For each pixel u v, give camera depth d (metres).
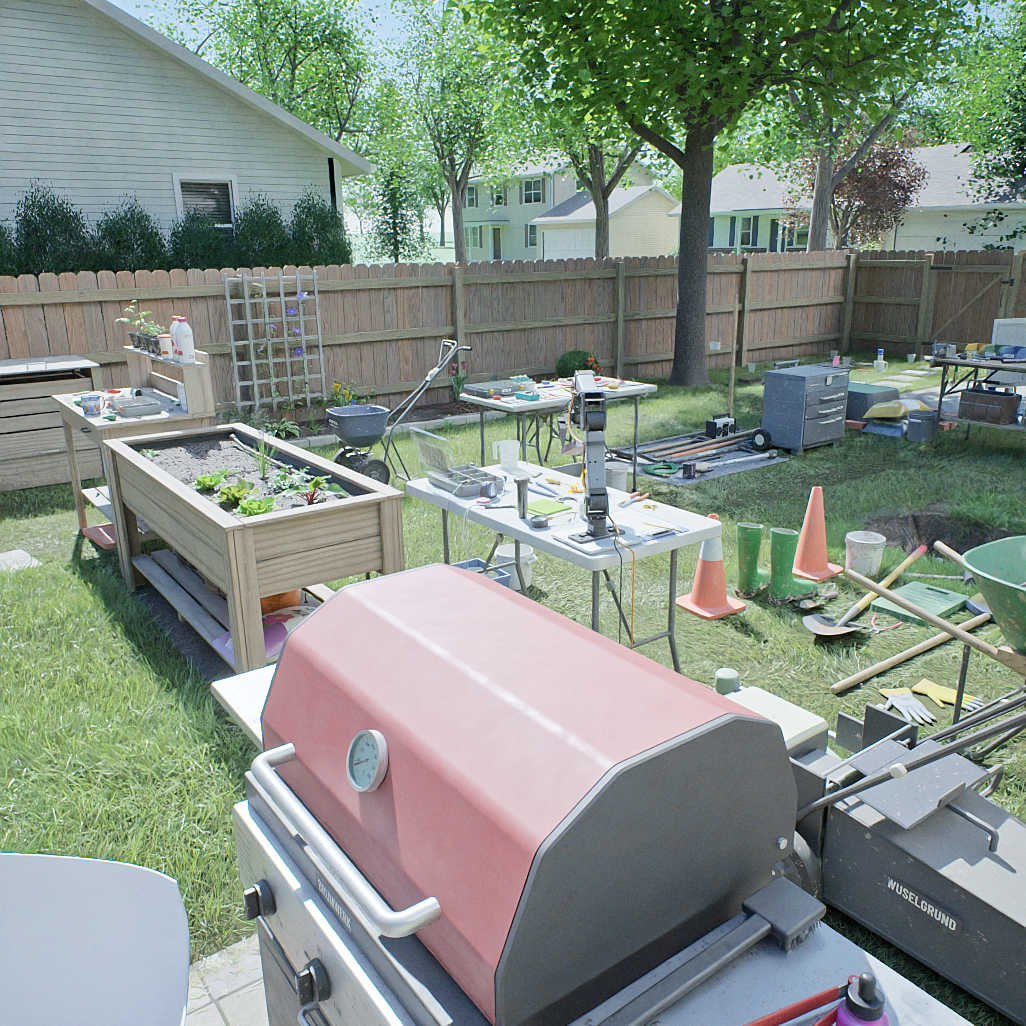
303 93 33.180
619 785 0.927
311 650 1.326
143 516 4.150
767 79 8.841
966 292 12.005
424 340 9.346
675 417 8.742
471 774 1.004
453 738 1.060
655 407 9.192
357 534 3.394
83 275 7.327
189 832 2.614
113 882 1.377
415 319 9.227
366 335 8.899
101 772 2.858
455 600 1.367
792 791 1.133
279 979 1.417
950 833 2.183
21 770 2.965
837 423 7.401
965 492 6.161
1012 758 2.993
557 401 5.611
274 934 1.429
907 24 8.750
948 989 2.106
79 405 5.071
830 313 13.304
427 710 1.117
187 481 3.885
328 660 1.288
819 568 4.665
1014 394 6.970
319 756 1.237
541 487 3.627
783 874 2.295
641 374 11.302
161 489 3.781
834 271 13.133
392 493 3.427
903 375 11.314
